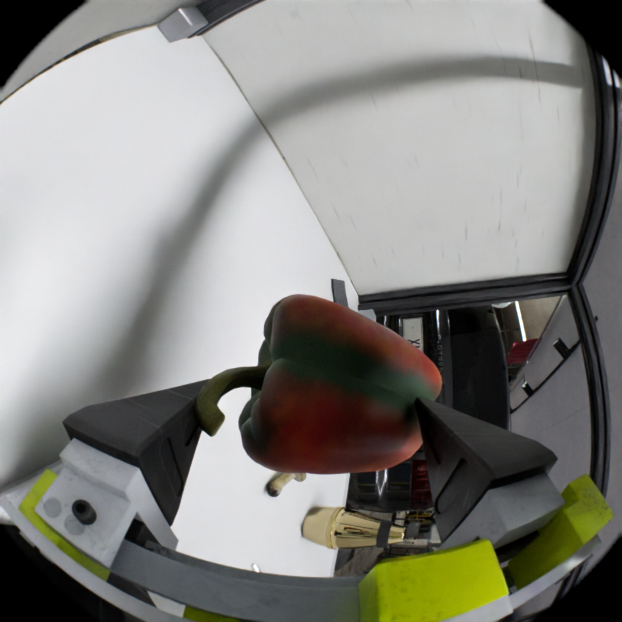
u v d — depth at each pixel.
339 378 0.093
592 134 0.193
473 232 0.459
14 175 0.071
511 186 0.349
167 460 0.061
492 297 0.536
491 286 0.543
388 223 0.482
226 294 0.262
